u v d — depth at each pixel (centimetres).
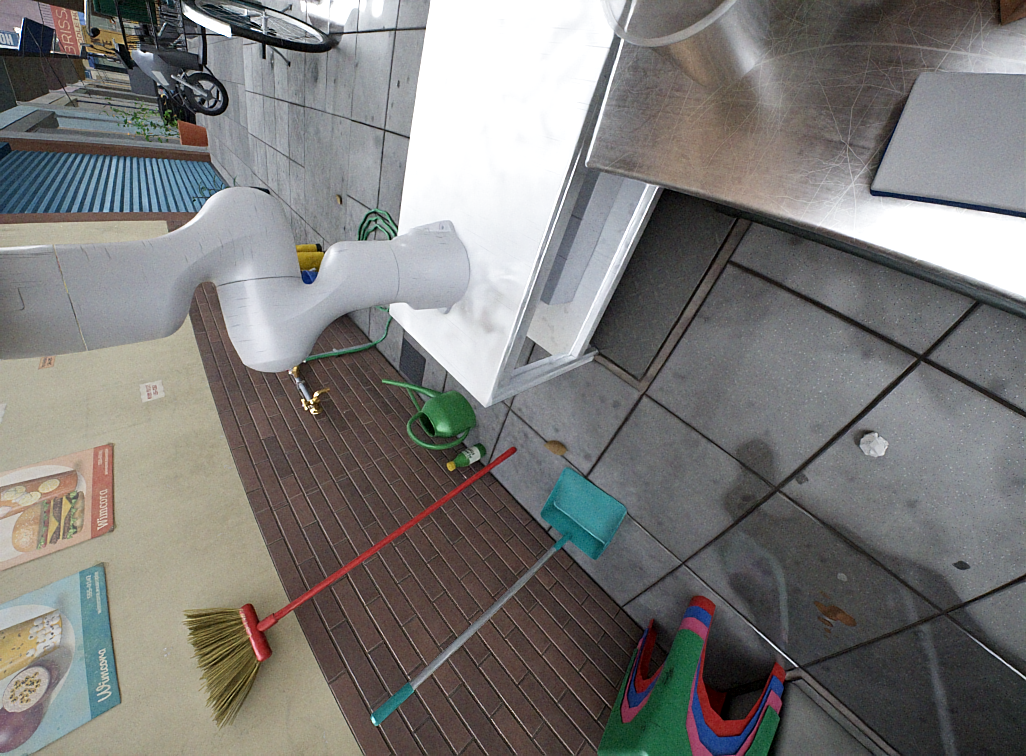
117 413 120.7
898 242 18.8
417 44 116.7
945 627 54.6
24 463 94.4
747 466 77.2
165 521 97.7
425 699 83.3
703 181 26.0
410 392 151.8
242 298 38.7
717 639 92.9
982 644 50.7
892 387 55.1
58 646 66.1
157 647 73.7
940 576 54.1
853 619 66.3
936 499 53.0
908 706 60.9
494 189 52.5
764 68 21.0
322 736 71.3
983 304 43.9
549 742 81.8
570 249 69.3
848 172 19.6
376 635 92.4
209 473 115.1
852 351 58.0
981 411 46.6
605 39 34.8
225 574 92.3
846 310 57.3
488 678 91.2
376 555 111.4
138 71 319.3
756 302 67.8
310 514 115.7
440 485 142.2
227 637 76.2
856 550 64.1
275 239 40.1
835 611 68.8
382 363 197.0
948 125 14.3
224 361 161.5
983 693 51.1
